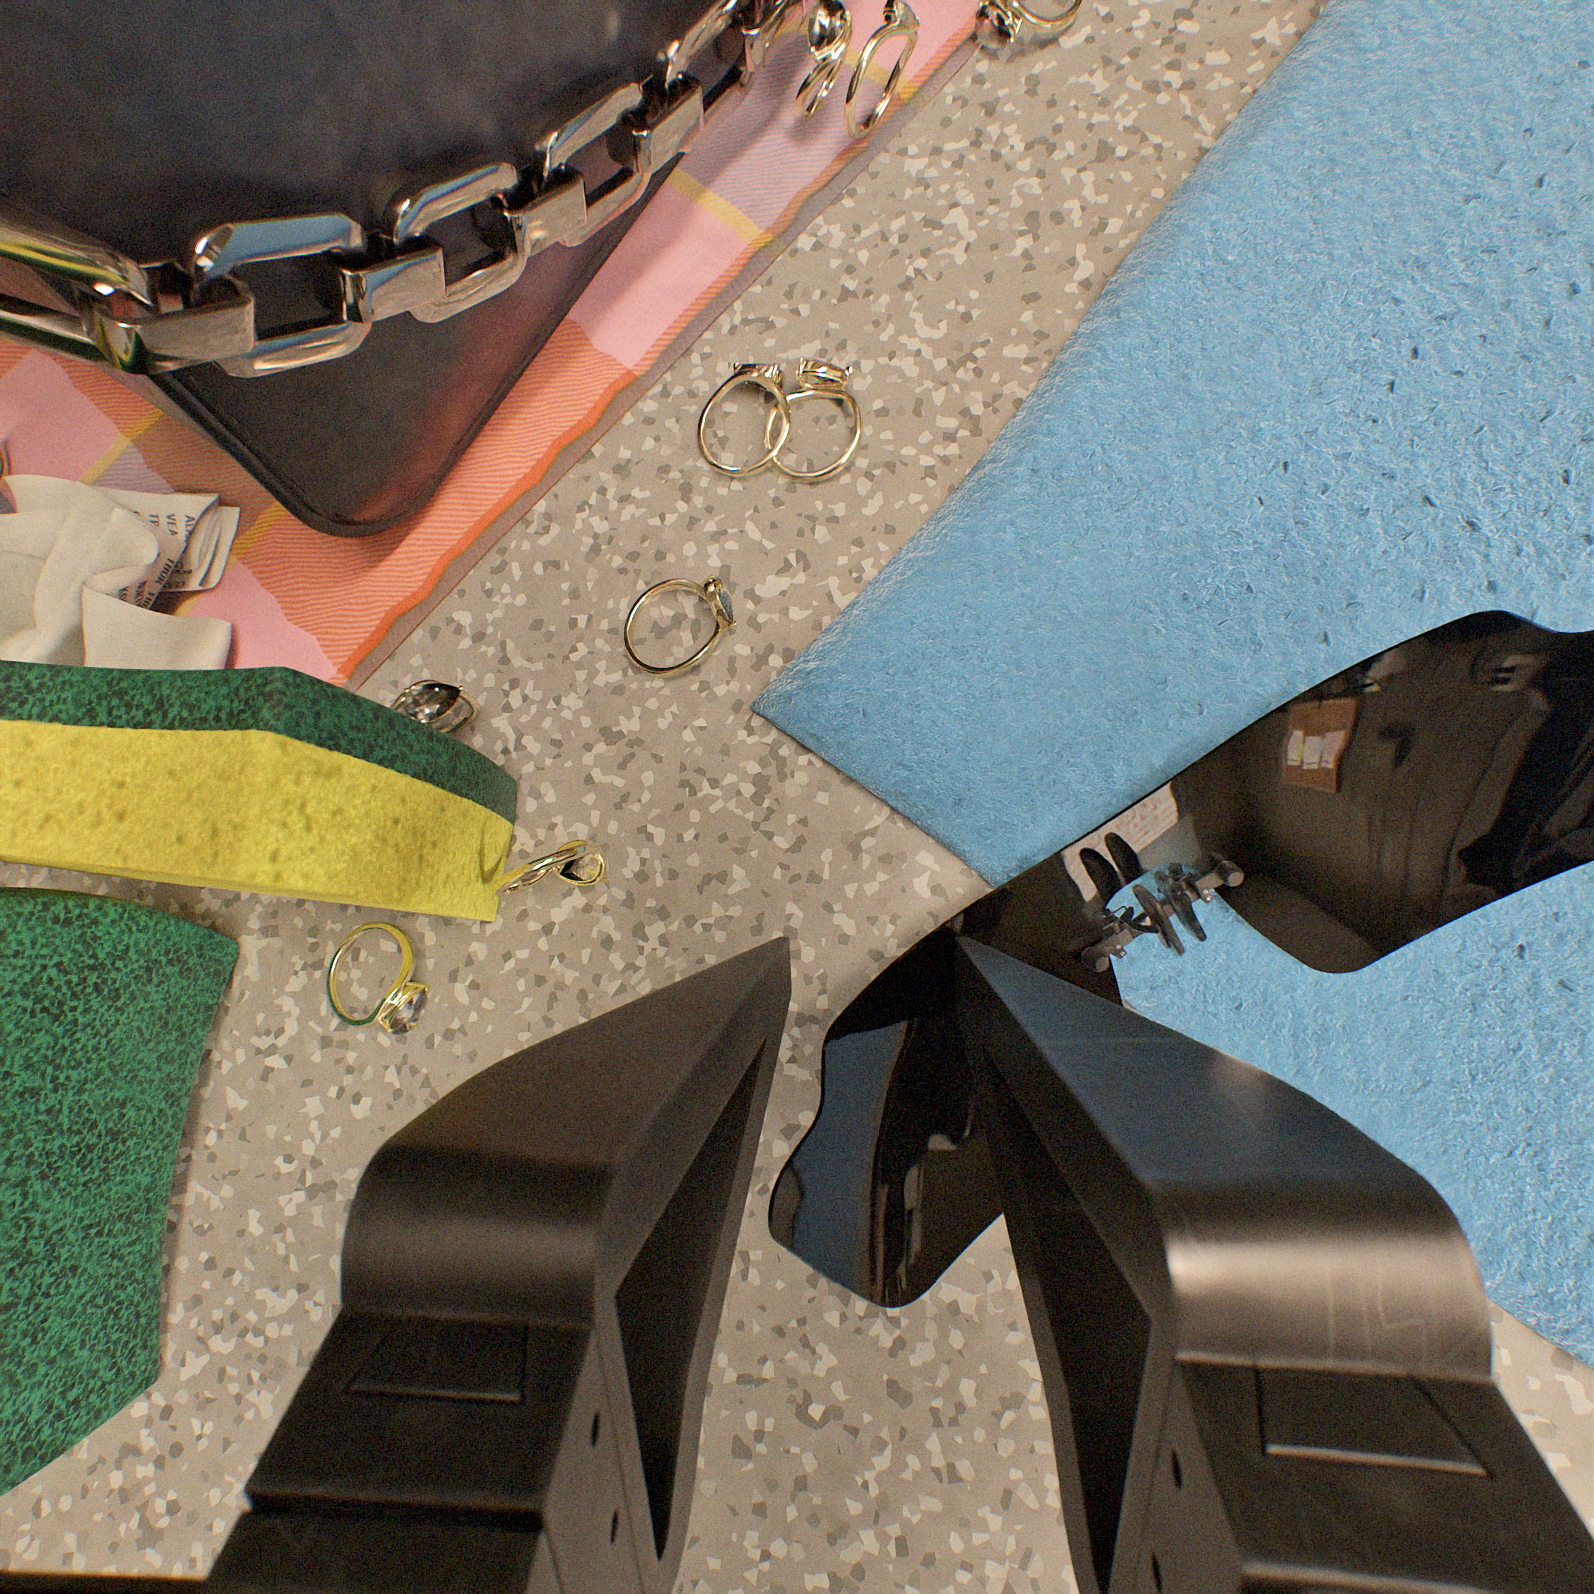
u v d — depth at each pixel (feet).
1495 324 0.553
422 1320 0.227
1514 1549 0.176
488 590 0.643
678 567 0.622
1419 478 0.544
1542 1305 0.456
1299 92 0.600
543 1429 0.203
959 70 0.659
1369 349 0.562
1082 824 0.536
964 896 0.550
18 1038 0.471
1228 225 0.591
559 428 0.655
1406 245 0.570
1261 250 0.584
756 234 0.658
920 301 0.630
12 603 0.661
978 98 0.652
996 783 0.548
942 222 0.638
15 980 0.468
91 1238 0.518
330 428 0.538
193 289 0.406
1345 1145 0.235
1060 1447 0.310
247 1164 0.593
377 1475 0.196
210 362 0.438
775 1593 0.497
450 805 0.489
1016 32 0.633
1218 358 0.575
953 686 0.564
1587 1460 0.452
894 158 0.655
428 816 0.471
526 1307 0.225
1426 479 0.543
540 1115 0.264
